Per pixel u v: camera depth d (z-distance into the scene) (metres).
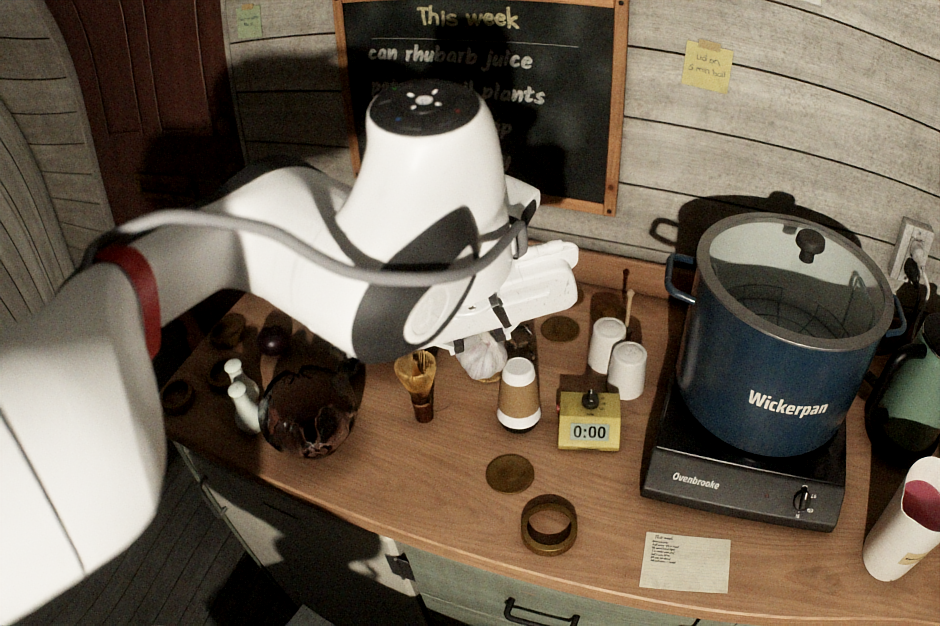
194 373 0.986
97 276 0.234
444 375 0.990
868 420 0.859
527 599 0.810
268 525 1.041
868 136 0.816
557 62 0.930
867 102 0.782
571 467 0.848
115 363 0.190
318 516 0.902
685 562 0.719
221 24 1.099
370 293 0.332
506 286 0.525
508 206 0.491
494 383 0.976
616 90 0.923
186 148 1.371
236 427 0.895
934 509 0.605
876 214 0.892
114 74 1.285
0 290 1.609
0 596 0.135
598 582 0.706
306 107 1.146
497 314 0.539
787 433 0.728
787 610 0.641
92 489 0.161
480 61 0.970
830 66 0.773
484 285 0.467
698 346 0.776
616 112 0.948
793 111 0.849
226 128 1.268
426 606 0.976
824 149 0.866
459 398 0.952
